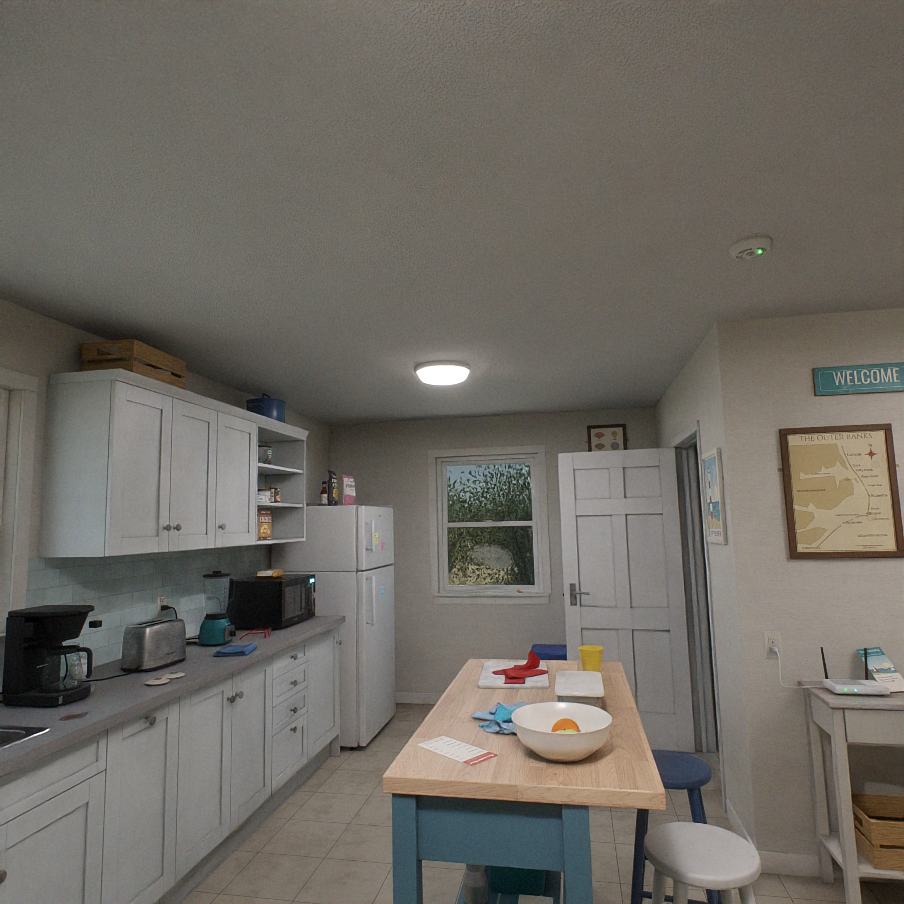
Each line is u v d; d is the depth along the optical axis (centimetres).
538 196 175.9
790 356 286.2
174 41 116.8
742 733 281.8
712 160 160.1
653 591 416.7
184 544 296.4
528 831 145.2
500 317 279.7
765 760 269.9
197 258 211.0
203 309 260.3
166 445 286.6
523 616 516.6
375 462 556.9
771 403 285.5
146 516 272.0
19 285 230.4
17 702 219.2
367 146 150.7
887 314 280.1
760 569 278.7
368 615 432.5
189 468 304.4
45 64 121.8
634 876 211.3
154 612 322.3
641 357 355.4
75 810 196.0
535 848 144.5
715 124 145.4
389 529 491.6
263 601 369.7
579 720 172.6
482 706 204.7
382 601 465.2
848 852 232.7
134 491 265.3
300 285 236.8
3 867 170.1
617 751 162.4
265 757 313.0
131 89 129.3
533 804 145.7
